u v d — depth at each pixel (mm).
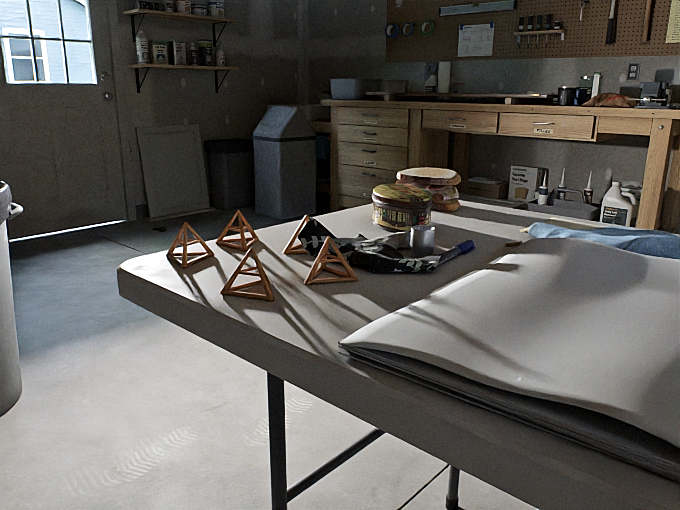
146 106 4125
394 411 450
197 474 1446
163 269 746
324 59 5018
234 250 836
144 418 1690
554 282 633
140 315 2458
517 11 3739
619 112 2789
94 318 2421
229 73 4612
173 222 4164
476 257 810
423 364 464
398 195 943
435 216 1069
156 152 4211
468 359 457
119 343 2186
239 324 580
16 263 3169
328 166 5259
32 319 2404
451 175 1124
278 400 780
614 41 3378
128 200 4149
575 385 404
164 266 759
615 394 387
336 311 610
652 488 339
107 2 3751
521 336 502
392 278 717
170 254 794
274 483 819
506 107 3187
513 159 4004
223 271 740
